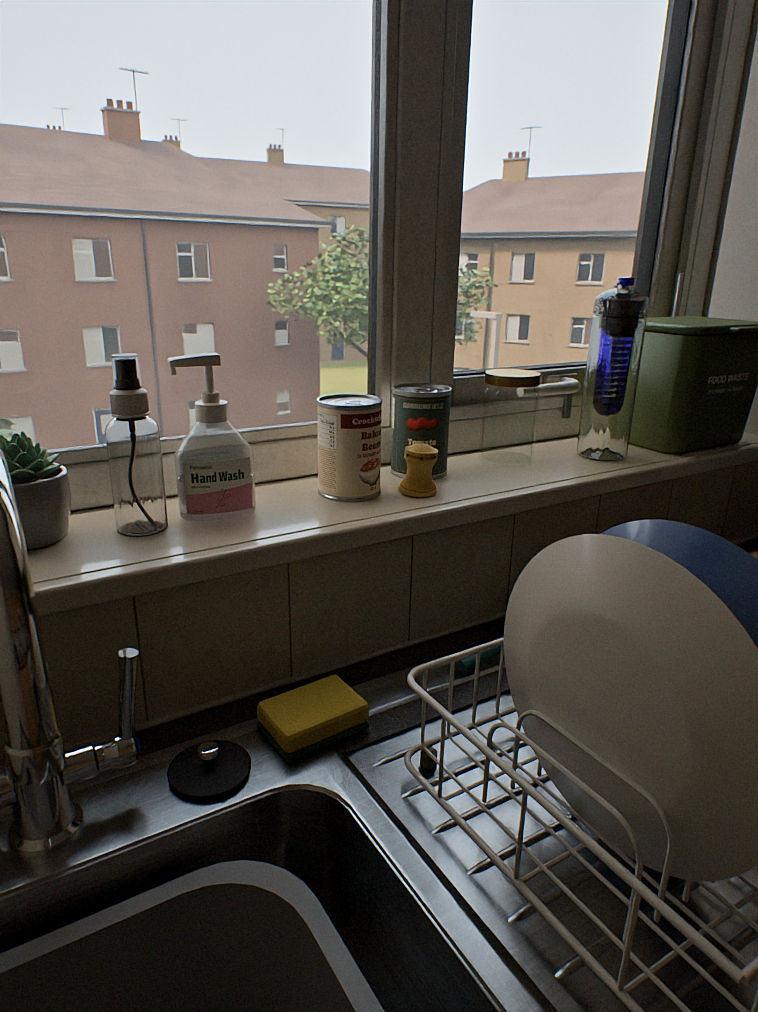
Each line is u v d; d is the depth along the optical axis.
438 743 0.644
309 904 0.504
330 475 0.765
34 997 0.464
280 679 0.725
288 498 0.777
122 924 0.490
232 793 0.570
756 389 1.111
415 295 0.864
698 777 0.409
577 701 0.483
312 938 0.481
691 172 1.083
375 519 0.717
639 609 0.430
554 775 0.540
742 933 0.461
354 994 0.442
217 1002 0.529
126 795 0.566
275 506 0.751
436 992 0.467
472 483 0.843
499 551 0.842
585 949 0.427
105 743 0.536
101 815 0.546
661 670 0.416
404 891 0.492
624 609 0.438
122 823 0.538
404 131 0.792
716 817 0.410
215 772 0.581
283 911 0.508
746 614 0.436
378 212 0.825
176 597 0.635
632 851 0.486
